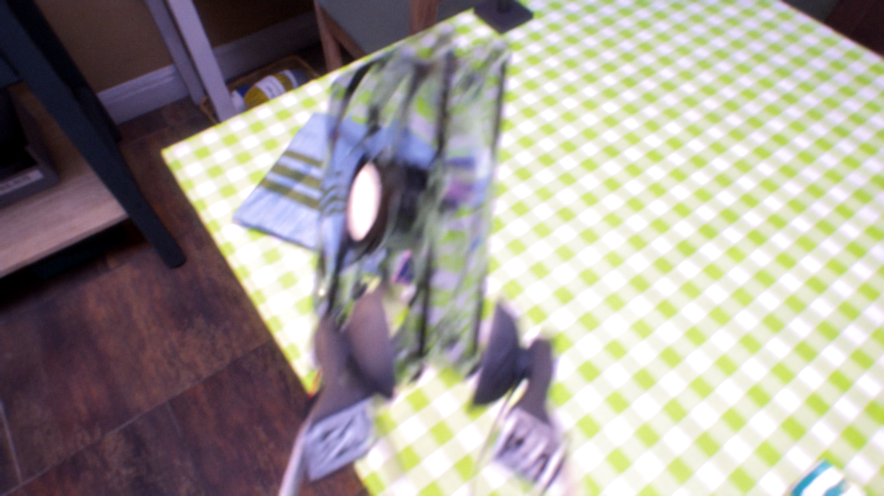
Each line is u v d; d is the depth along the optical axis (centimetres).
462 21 77.3
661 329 52.0
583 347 51.0
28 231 119.2
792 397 48.5
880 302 53.5
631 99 68.8
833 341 51.3
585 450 46.1
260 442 117.4
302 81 169.4
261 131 65.9
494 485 44.6
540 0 79.9
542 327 52.1
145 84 164.8
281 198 59.0
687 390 48.8
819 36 75.5
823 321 52.4
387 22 119.8
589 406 48.1
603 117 67.1
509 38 75.3
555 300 53.7
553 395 48.6
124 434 118.3
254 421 119.8
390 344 17.3
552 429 15.8
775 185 61.4
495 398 18.2
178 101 173.5
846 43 74.7
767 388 48.9
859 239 57.5
